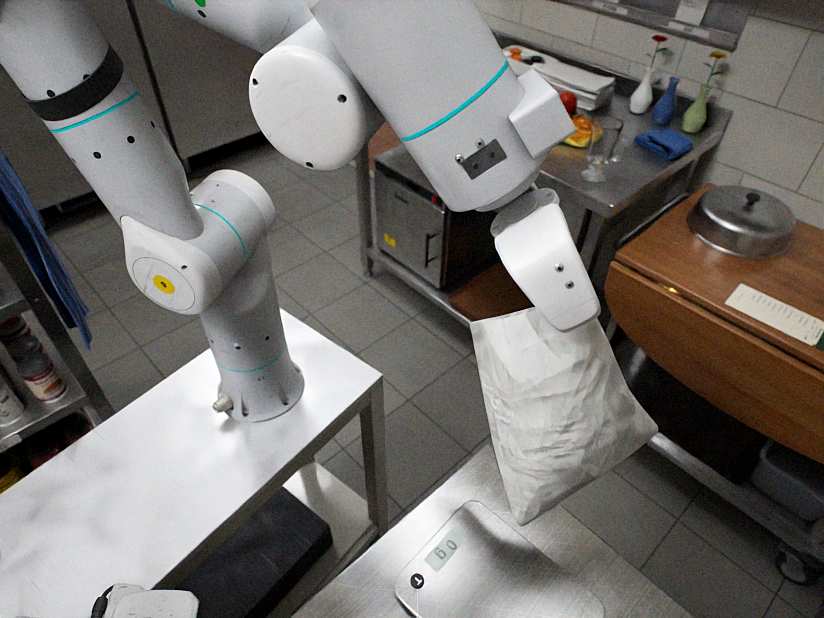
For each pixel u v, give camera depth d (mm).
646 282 1414
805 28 1417
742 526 1730
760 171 1653
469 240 2171
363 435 1219
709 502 1785
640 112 1721
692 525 1729
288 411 1024
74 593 795
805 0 1391
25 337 1440
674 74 1701
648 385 1900
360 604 707
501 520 770
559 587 709
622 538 1695
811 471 1675
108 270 2530
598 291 2237
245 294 841
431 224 2042
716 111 1637
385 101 400
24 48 553
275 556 1320
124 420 1004
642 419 649
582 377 568
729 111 1617
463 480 832
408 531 775
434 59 370
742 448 1730
